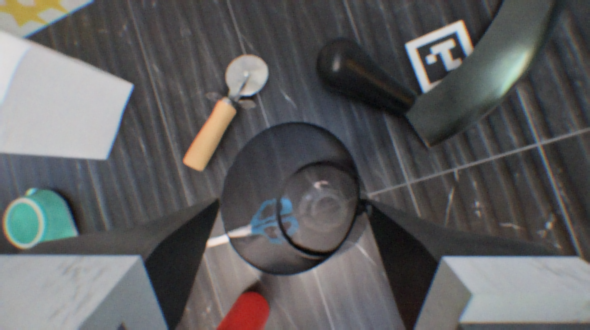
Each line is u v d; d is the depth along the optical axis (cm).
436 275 6.1
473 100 27.9
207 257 34.6
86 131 32.7
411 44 29.8
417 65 29.7
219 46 34.1
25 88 25.0
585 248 26.8
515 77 27.5
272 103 32.9
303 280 32.3
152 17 35.9
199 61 34.7
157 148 35.9
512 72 27.5
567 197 27.1
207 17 34.4
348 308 31.3
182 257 8.0
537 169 27.6
